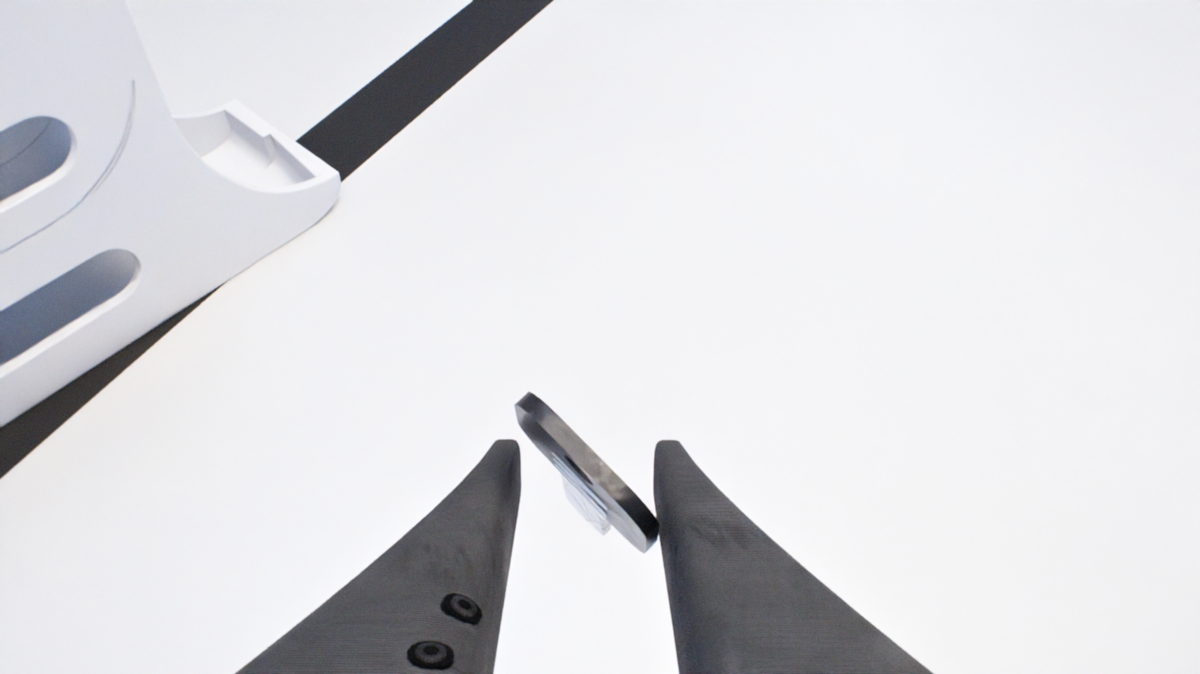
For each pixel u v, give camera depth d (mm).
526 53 444
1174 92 429
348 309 344
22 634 266
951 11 469
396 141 403
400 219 373
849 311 344
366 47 447
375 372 326
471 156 397
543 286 351
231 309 343
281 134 380
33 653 263
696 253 362
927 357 331
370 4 470
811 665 77
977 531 288
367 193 383
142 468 301
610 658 263
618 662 263
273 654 78
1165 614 271
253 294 348
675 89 427
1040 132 410
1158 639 267
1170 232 371
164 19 462
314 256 360
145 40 451
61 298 343
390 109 417
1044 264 360
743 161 396
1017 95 426
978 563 282
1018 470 302
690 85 429
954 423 313
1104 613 272
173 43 449
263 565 280
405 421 313
